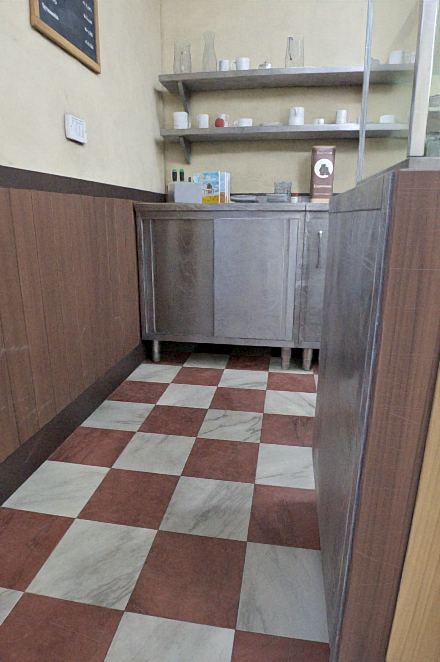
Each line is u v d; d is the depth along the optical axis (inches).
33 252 51.64
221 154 101.38
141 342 93.62
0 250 45.47
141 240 86.56
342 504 24.45
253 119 97.97
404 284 16.97
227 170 102.16
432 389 17.94
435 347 17.44
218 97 97.94
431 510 19.26
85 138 61.68
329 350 35.36
